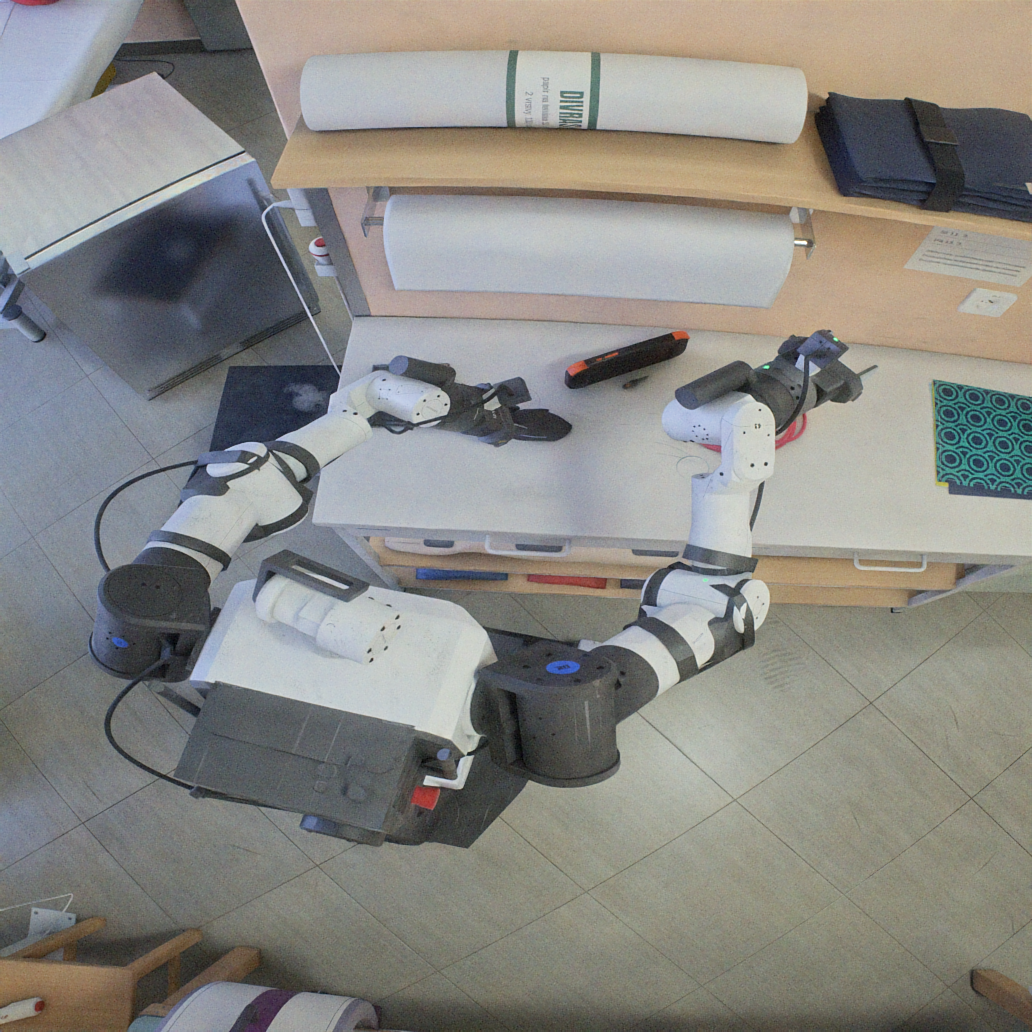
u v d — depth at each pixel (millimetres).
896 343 1480
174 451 2359
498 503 1391
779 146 844
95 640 864
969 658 2127
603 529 1374
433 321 1511
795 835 1978
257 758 755
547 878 1954
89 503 2308
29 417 2411
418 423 1158
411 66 754
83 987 1444
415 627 837
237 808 2017
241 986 1328
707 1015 1806
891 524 1371
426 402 1152
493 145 842
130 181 1691
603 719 802
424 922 1912
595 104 772
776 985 1829
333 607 726
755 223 1025
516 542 1535
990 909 1878
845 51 761
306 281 2200
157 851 1969
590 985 1844
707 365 1475
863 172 764
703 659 948
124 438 2377
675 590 1012
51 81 2193
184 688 2127
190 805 2017
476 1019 1812
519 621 2185
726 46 776
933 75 779
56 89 2177
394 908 1925
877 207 812
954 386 1458
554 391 1459
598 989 1840
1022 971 1819
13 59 2237
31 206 1680
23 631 2178
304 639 794
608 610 2192
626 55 759
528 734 815
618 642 897
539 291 1161
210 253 1937
